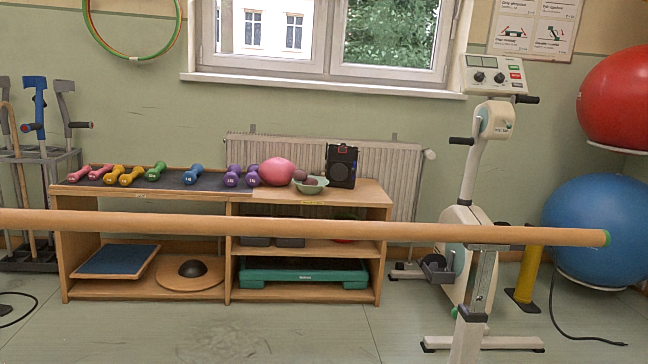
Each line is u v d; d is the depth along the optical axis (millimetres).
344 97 2351
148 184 1943
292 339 1835
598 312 2240
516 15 2306
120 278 1949
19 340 1699
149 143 2320
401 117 2415
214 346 1754
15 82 2166
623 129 1996
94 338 1745
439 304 2196
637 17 2381
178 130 2315
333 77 2500
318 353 1761
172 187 1928
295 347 1787
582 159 2602
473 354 1023
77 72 2181
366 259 2349
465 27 2362
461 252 1952
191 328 1854
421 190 2558
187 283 2063
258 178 2013
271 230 884
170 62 2211
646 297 2436
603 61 2114
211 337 1807
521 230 953
